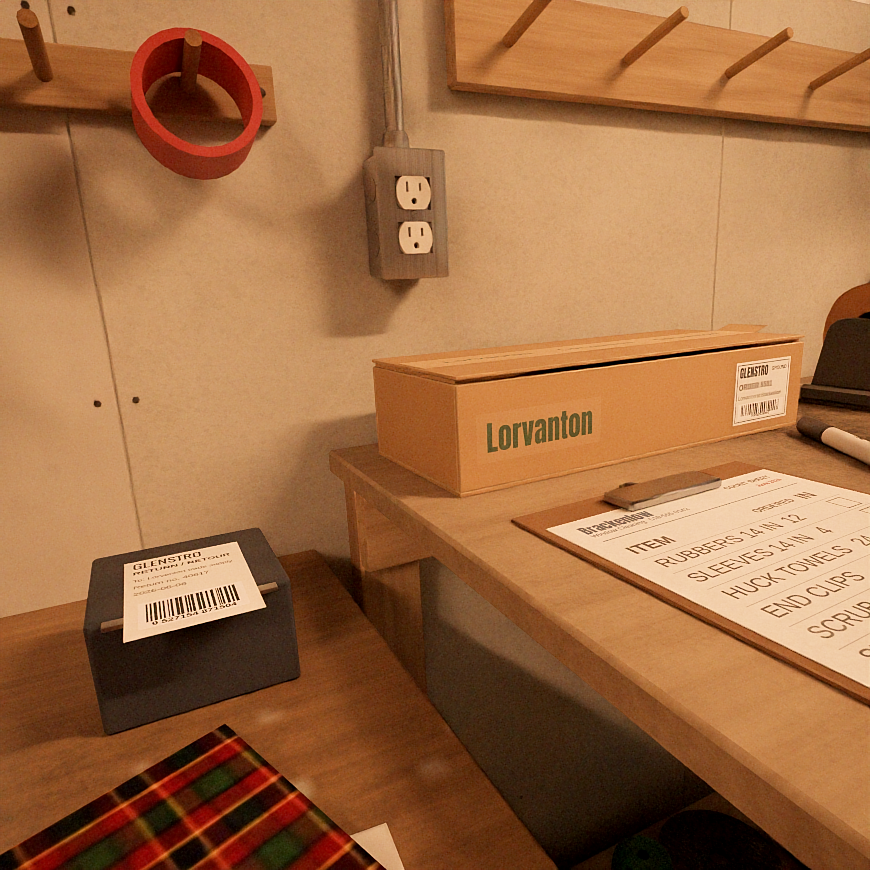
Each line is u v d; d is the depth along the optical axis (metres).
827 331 0.719
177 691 0.387
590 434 0.513
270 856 0.281
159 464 0.567
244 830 0.295
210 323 0.562
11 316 0.497
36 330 0.506
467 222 0.651
